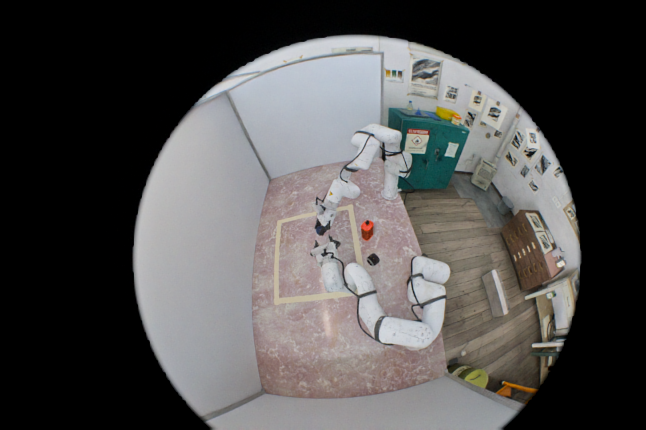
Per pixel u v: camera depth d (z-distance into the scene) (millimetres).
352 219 1103
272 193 1286
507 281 1602
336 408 547
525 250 1369
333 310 879
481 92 831
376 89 740
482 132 1520
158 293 258
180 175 353
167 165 262
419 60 720
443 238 1908
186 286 412
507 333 1333
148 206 214
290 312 882
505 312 1256
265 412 435
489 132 1478
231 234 795
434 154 1588
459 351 1365
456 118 1126
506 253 1762
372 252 1001
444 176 1937
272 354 780
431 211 2080
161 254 293
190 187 433
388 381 702
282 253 1035
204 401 267
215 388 364
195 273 479
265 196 1282
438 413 348
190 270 450
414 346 424
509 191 1920
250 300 902
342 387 700
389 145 720
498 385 1065
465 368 1042
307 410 518
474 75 695
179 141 281
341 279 648
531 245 1248
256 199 1124
